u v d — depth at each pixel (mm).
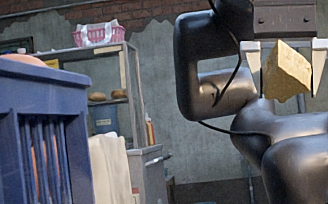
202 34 925
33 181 279
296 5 596
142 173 2821
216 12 870
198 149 5355
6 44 5633
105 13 5516
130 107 2839
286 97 595
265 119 864
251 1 604
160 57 5431
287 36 598
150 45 5449
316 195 710
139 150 2818
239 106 991
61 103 310
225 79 983
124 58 2851
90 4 5544
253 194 5269
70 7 5572
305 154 715
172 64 5413
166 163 5393
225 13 870
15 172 247
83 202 336
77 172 338
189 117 991
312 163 710
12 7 5658
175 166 5380
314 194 708
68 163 363
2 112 242
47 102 291
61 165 322
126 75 2847
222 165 5319
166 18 5434
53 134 312
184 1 5412
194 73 948
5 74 247
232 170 5304
